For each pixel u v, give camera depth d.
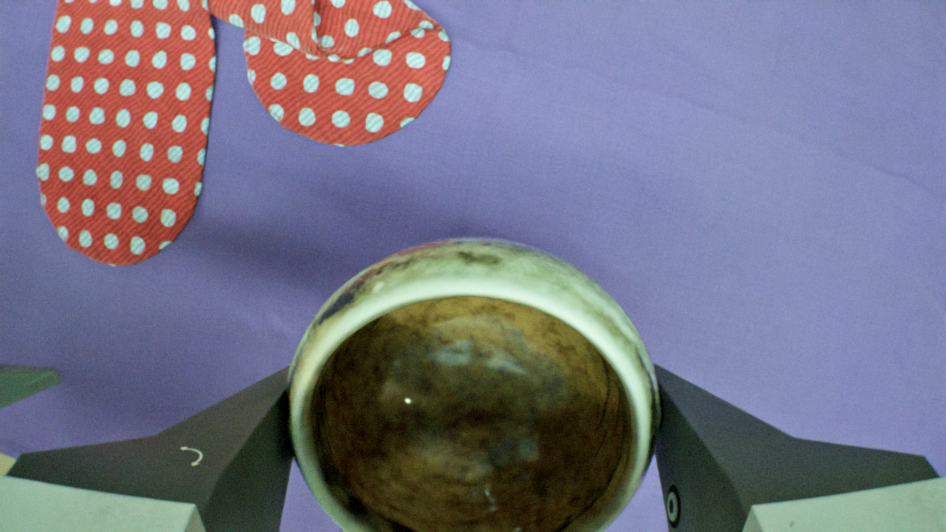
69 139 0.267
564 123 0.276
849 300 0.291
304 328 0.285
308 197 0.278
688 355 0.292
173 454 0.096
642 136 0.277
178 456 0.095
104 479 0.087
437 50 0.266
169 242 0.277
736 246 0.285
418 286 0.109
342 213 0.279
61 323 0.282
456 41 0.270
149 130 0.268
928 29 0.272
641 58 0.273
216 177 0.275
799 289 0.289
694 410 0.115
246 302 0.283
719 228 0.284
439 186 0.278
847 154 0.280
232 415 0.112
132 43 0.262
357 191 0.278
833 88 0.276
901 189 0.283
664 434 0.124
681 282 0.287
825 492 0.084
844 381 0.296
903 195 0.284
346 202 0.278
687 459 0.109
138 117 0.267
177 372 0.287
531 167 0.278
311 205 0.278
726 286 0.288
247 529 0.100
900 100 0.277
